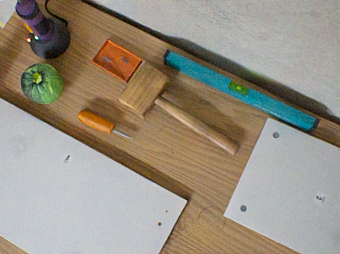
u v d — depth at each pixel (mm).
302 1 635
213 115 958
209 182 918
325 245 854
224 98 967
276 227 869
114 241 879
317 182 888
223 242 884
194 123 922
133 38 1019
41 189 917
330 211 871
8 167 934
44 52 989
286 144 913
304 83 881
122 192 905
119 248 875
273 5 683
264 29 765
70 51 1019
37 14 881
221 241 885
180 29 953
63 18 1044
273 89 992
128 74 991
